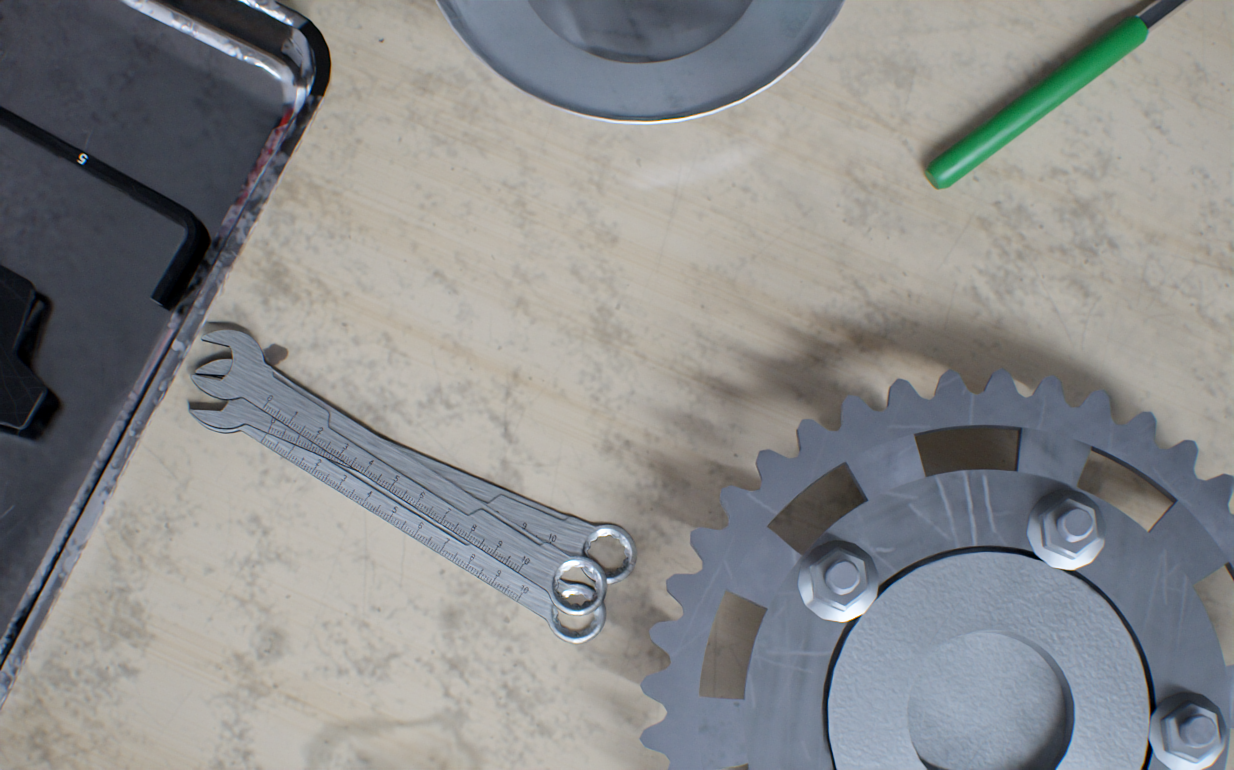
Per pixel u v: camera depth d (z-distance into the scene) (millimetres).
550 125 792
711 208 788
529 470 774
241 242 755
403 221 787
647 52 785
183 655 765
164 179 787
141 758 760
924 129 792
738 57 777
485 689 763
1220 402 778
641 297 783
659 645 714
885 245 786
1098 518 719
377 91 794
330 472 772
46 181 787
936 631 713
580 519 772
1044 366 780
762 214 787
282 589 768
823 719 718
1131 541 719
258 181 784
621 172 790
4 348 767
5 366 766
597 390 778
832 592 707
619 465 775
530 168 790
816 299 783
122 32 795
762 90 751
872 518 720
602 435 776
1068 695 716
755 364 780
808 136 792
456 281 784
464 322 782
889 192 789
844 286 784
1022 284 784
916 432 724
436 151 791
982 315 782
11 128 785
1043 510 719
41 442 774
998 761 720
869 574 716
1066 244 786
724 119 792
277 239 786
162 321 780
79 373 777
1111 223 787
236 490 773
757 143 791
